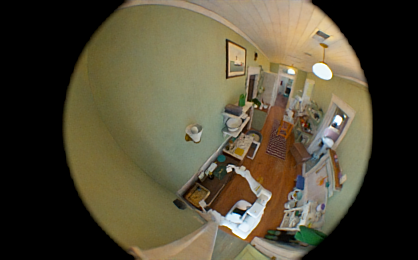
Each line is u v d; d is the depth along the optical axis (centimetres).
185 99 67.3
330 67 63.1
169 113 59.6
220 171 134.3
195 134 67.1
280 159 225.0
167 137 64.3
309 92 330.0
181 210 48.4
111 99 23.7
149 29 21.5
